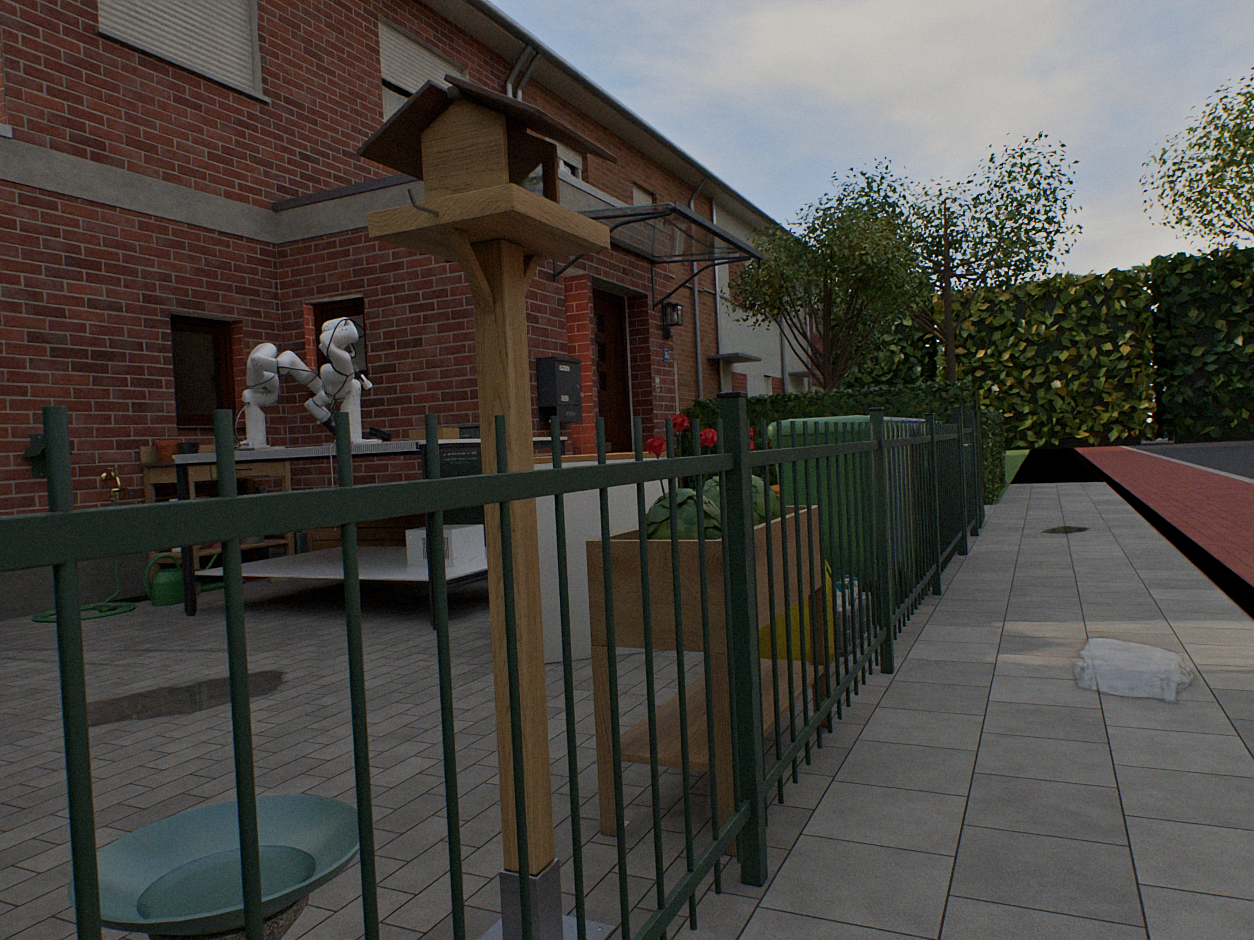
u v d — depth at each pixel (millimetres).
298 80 7128
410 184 6272
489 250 1371
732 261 7529
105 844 1914
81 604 5388
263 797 1152
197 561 5632
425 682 3151
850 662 3134
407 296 6339
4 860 1859
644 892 1593
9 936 1550
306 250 6733
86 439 5453
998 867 1619
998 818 1823
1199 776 1985
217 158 6392
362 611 4693
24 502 5110
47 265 5274
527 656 1384
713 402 8239
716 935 1442
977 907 1487
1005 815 1835
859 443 2640
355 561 706
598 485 1093
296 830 1110
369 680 3220
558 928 1431
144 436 5804
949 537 5004
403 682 3167
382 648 3752
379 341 6469
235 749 605
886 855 1687
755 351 18269
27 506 5124
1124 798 1889
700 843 1776
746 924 1471
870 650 2685
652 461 1246
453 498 825
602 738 1825
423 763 2320
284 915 967
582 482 1056
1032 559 5347
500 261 1363
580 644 3367
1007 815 1835
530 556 1403
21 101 5168
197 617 4763
